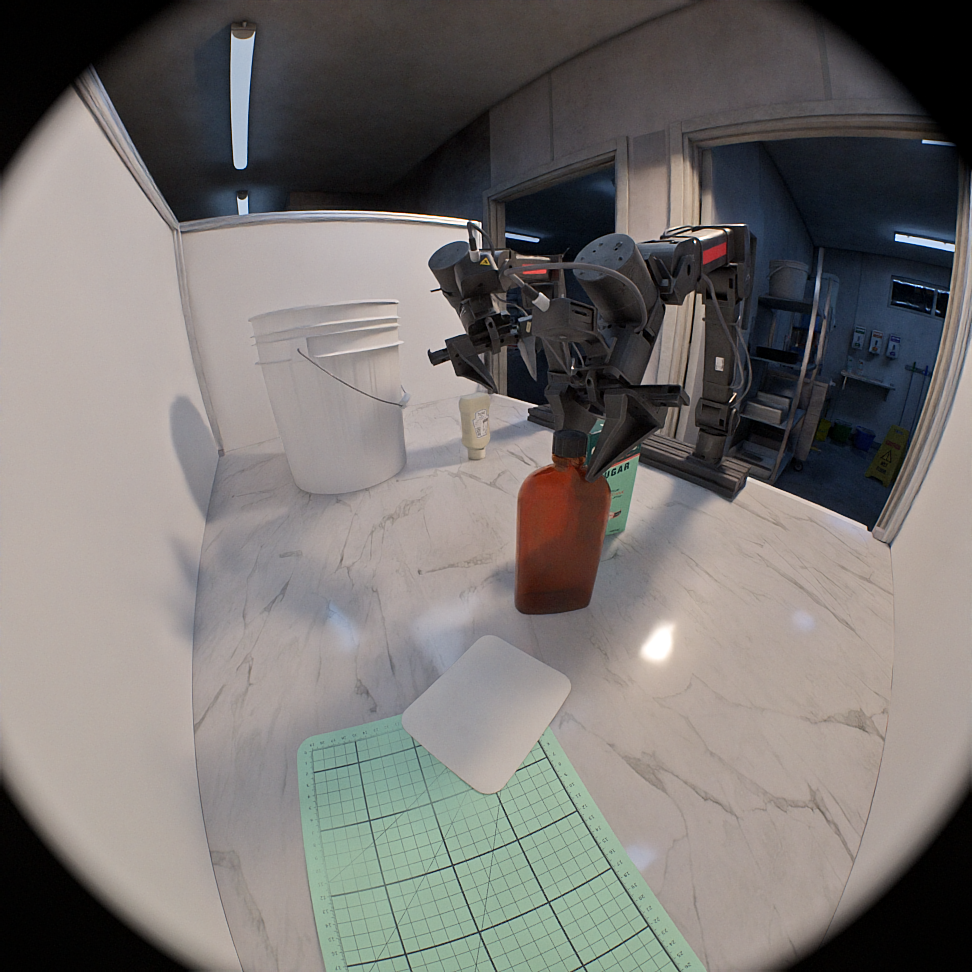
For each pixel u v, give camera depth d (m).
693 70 0.692
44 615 0.104
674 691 0.272
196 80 0.722
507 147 1.569
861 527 0.467
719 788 0.183
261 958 0.076
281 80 0.956
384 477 0.685
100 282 0.232
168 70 0.579
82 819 0.060
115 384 0.273
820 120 0.491
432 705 0.274
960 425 0.234
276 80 0.944
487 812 0.191
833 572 0.377
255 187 2.136
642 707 0.263
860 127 0.420
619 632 0.345
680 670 0.292
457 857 0.161
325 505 0.603
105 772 0.094
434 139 1.908
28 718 0.063
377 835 0.171
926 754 0.099
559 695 0.280
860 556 0.395
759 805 0.161
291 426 0.575
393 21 0.732
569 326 0.254
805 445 2.444
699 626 0.338
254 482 0.696
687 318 1.234
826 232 2.463
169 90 0.698
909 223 1.404
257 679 0.284
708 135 0.814
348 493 0.643
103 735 0.110
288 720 0.250
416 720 0.260
